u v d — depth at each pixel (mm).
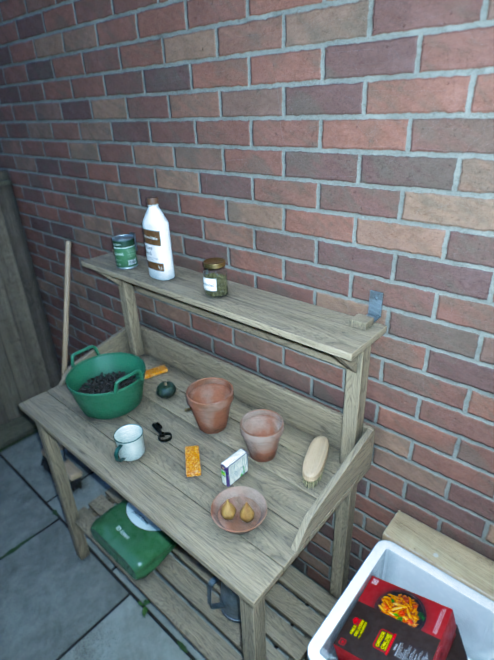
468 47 837
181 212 1546
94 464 1372
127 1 1360
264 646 1167
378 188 1050
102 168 1765
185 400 1652
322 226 1189
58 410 1626
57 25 1628
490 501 1152
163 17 1291
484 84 841
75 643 1722
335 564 1533
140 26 1362
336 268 1208
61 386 1768
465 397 1095
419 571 1217
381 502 1411
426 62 892
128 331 1910
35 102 1918
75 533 1957
